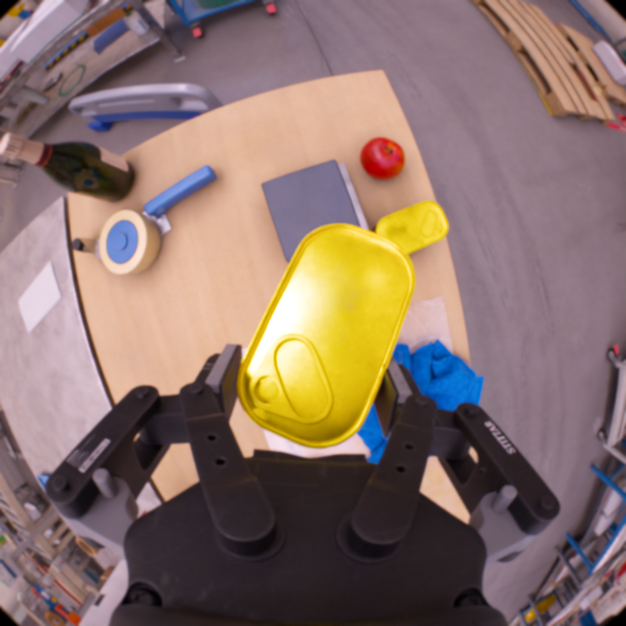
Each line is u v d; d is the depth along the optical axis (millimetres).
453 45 1104
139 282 497
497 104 1153
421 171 452
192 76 1202
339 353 131
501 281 1291
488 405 1377
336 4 1093
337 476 70
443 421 98
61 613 593
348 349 132
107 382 529
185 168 466
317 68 1182
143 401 87
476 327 1327
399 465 66
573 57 864
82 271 499
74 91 987
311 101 442
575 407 1362
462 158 1220
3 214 1344
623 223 1175
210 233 481
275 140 455
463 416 92
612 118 922
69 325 517
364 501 53
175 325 504
